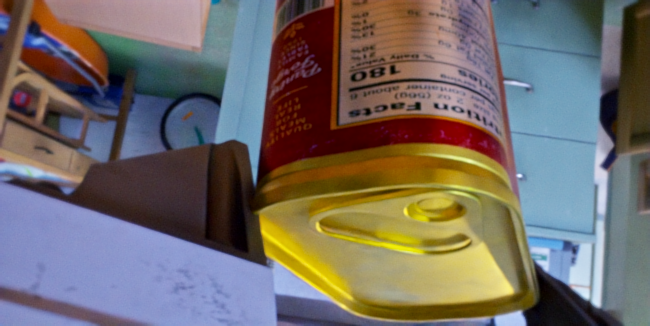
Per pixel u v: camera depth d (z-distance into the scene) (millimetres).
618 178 3831
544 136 1580
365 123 103
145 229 79
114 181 91
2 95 2151
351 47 113
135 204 87
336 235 120
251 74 1585
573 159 1564
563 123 1581
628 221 3640
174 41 1497
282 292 1896
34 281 63
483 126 105
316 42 118
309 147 105
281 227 120
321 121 107
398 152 98
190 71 3380
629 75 1752
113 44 3086
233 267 82
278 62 124
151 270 73
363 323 1887
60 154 2647
